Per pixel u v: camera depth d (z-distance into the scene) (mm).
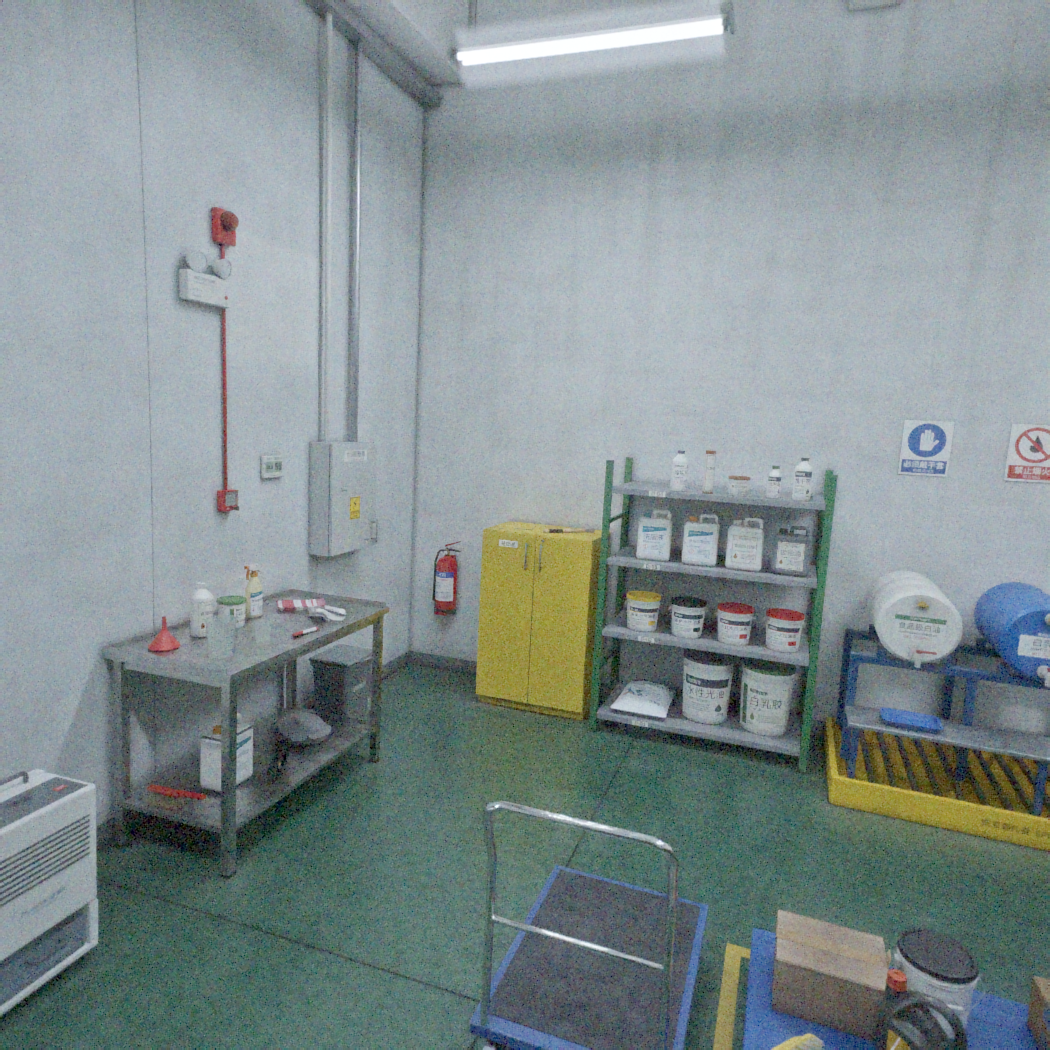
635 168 4559
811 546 4464
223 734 2862
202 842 3168
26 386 2621
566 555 4483
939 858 3345
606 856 3199
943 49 3981
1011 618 3605
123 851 3088
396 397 4962
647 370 4670
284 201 3764
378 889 2908
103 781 3079
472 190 4921
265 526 3849
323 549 4170
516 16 4699
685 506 4686
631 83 4513
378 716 3911
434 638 5401
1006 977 2648
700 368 4561
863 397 4281
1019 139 3914
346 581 4606
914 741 4306
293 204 3829
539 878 3024
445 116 4926
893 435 4252
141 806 3048
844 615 4447
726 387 4523
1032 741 3615
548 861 3141
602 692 5011
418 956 2568
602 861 3162
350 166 4256
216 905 2782
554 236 4772
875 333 4225
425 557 5350
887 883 3134
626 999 2171
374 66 4393
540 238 4804
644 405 4701
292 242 3846
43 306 2653
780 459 4467
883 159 4121
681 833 3410
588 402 4819
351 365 4438
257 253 3616
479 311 4999
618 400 4752
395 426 4985
